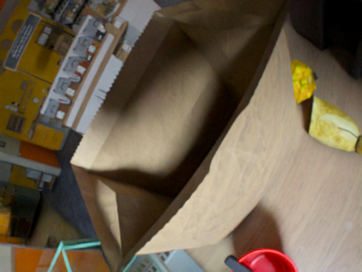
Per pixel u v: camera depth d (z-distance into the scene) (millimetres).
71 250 1767
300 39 173
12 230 5460
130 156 255
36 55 3717
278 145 147
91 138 226
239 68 142
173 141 269
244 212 228
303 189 184
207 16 111
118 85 200
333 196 128
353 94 91
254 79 72
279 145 149
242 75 149
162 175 308
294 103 121
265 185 205
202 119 269
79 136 3721
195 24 129
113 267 121
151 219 194
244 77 151
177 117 244
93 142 227
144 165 275
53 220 3798
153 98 213
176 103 230
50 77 4126
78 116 1977
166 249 167
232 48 121
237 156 119
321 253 123
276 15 57
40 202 5180
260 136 120
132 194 214
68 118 2043
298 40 178
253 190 187
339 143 114
